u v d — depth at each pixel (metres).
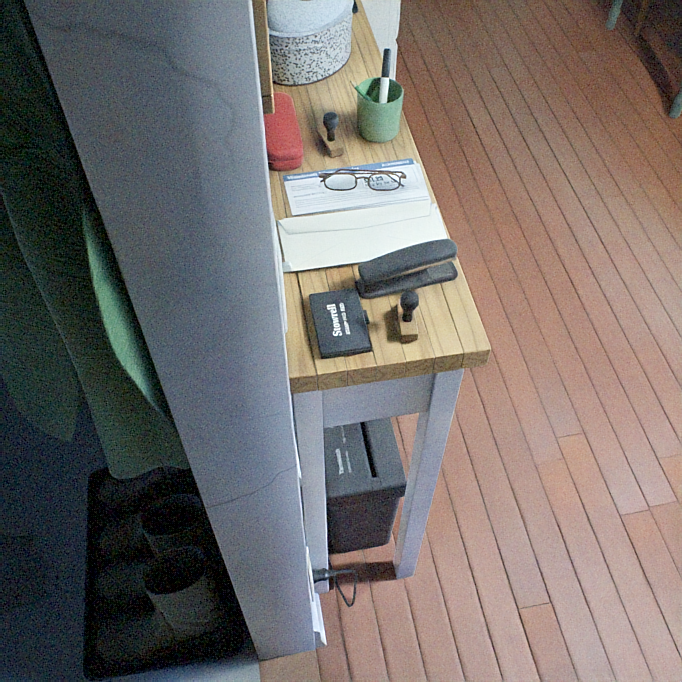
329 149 1.187
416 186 1.156
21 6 0.463
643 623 1.693
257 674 1.609
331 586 1.728
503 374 2.103
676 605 1.719
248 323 0.672
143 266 0.588
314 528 1.396
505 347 2.161
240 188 0.543
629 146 2.735
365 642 1.655
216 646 1.640
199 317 0.652
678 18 3.285
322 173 1.124
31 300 0.702
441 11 3.278
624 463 1.940
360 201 1.132
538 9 3.306
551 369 2.117
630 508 1.864
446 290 1.032
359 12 1.469
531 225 2.471
